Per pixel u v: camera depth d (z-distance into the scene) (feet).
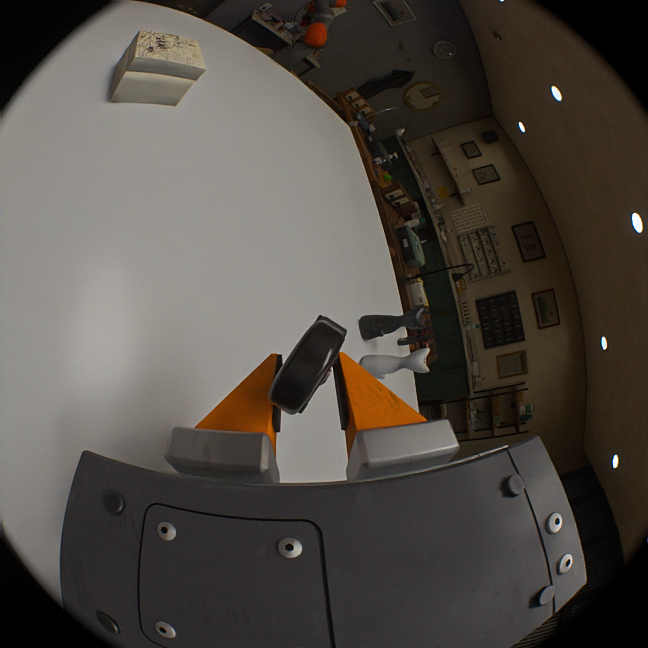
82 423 0.336
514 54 2.299
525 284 8.242
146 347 0.520
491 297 9.169
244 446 0.186
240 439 0.191
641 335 2.338
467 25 2.708
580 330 6.664
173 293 0.609
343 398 0.278
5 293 0.195
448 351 9.126
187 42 0.396
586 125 1.867
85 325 0.392
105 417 0.389
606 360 4.523
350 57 5.441
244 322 0.799
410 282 4.779
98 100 0.322
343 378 0.297
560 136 3.410
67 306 0.354
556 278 7.330
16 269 0.223
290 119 1.336
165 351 0.562
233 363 0.732
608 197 2.563
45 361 0.288
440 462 0.197
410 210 5.535
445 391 9.160
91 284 0.413
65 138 0.271
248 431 0.211
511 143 7.608
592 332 5.632
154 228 0.575
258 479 0.182
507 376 8.696
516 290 8.503
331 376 1.125
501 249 8.769
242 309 0.802
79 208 0.373
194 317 0.653
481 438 8.364
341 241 1.490
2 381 0.168
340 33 4.227
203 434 0.190
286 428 0.843
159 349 0.549
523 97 3.923
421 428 0.206
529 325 8.190
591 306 5.473
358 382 0.283
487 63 4.217
